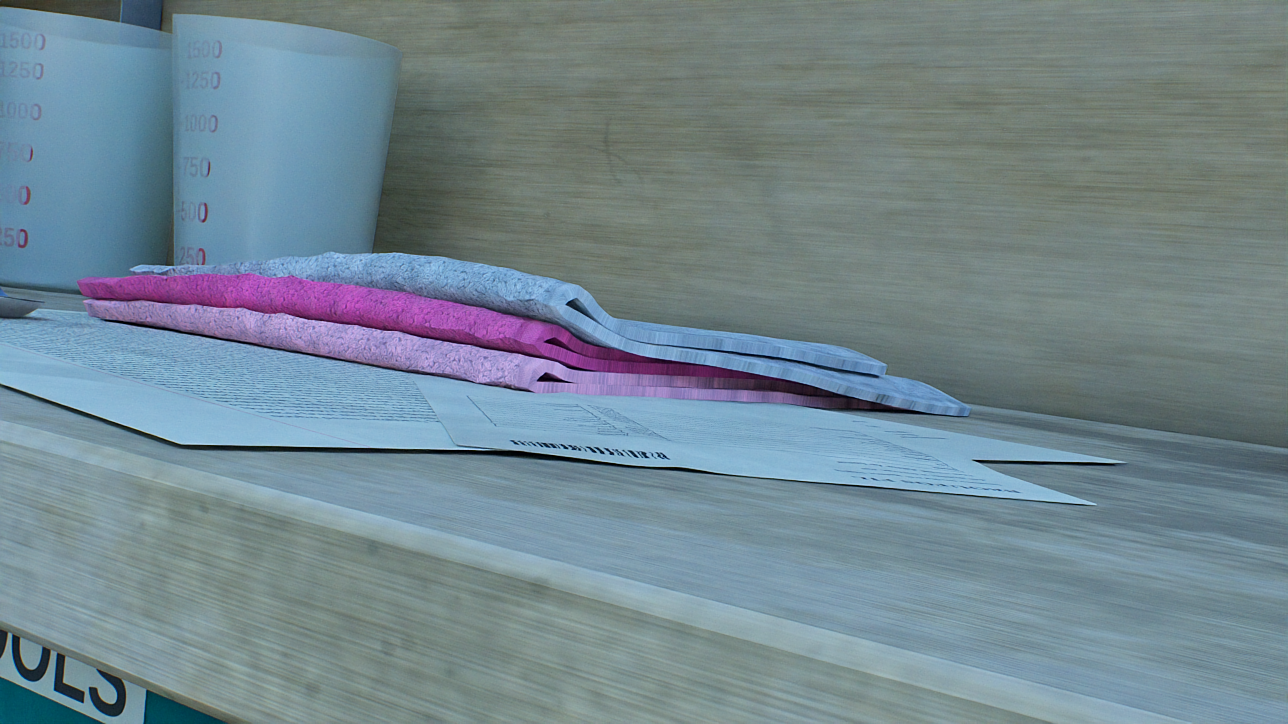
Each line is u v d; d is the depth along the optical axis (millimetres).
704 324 897
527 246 984
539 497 279
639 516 269
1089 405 754
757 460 374
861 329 833
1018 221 779
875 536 275
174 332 646
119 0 1269
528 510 262
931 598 219
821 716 186
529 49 987
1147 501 389
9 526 299
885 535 278
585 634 209
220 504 259
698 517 275
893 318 821
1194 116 726
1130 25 746
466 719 223
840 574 231
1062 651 192
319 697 242
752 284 877
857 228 836
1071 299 761
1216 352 717
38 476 293
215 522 260
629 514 270
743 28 886
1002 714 172
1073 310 760
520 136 990
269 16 1149
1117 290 747
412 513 245
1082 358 757
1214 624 222
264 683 251
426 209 1042
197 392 394
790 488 334
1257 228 707
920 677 179
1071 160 763
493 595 220
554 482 302
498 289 527
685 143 909
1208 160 721
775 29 872
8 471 300
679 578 214
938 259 806
